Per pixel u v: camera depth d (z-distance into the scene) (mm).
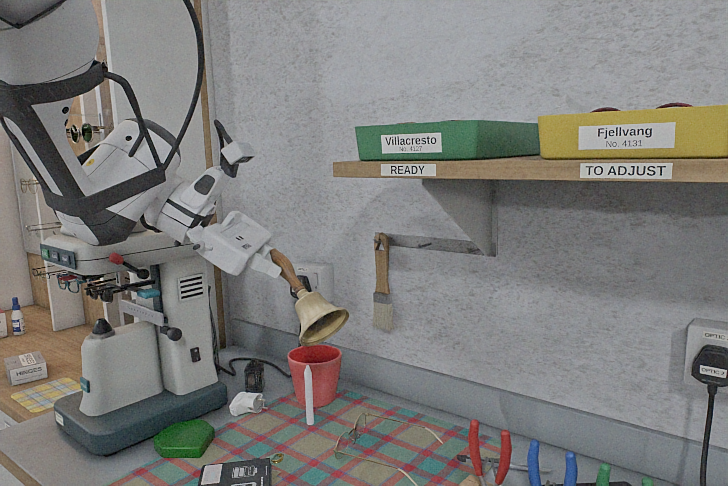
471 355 1004
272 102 1226
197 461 895
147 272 925
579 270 858
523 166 610
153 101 1223
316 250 1211
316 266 1164
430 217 1014
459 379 1017
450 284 1009
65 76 554
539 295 906
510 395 949
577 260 858
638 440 826
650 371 816
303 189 1207
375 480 831
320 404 1069
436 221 1007
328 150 1144
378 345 1141
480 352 992
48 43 523
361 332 1165
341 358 1191
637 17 756
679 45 730
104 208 675
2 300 2094
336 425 999
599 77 798
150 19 1201
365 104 1067
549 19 829
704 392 775
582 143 576
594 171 564
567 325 884
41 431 1008
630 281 814
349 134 1103
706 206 739
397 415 1030
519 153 774
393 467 822
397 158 724
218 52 1314
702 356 712
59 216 686
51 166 601
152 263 961
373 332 1144
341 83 1096
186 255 1003
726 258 734
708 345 719
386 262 1061
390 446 924
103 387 963
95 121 1508
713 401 719
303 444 938
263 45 1216
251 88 1261
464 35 918
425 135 690
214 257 749
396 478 834
